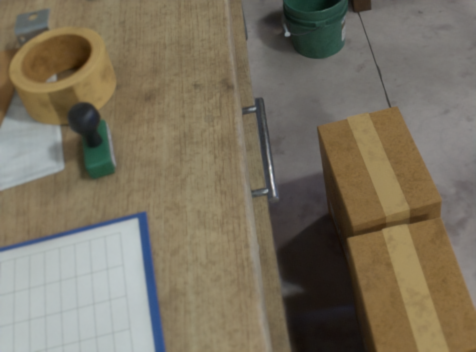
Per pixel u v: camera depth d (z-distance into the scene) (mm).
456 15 2213
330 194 1517
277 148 1827
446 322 1111
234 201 597
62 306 517
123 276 537
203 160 633
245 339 499
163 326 508
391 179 1343
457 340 1086
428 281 1172
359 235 1252
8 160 639
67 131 667
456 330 1100
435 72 2019
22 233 575
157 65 736
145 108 687
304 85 2003
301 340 1418
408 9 2247
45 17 731
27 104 661
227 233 572
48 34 707
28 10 826
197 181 615
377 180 1342
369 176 1351
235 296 527
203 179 616
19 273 540
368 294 1158
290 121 1899
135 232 570
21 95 656
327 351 1397
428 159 1776
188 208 592
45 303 519
